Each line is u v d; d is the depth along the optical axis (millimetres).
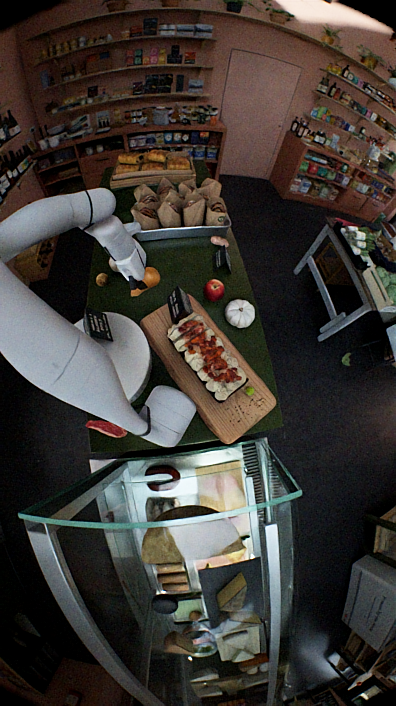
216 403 660
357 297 2054
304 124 1472
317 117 1296
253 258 2028
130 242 467
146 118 1336
